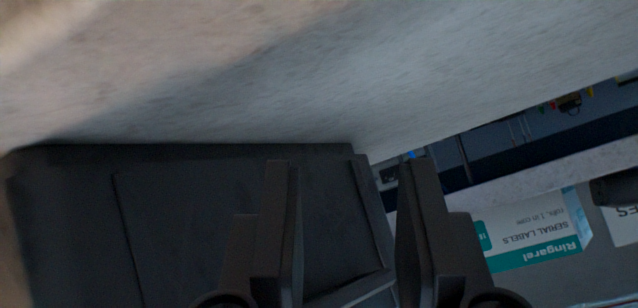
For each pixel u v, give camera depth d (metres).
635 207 0.634
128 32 0.114
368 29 0.153
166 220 0.186
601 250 5.303
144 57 0.128
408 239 0.121
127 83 0.140
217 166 0.216
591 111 5.331
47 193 0.157
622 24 0.239
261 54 0.148
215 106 0.180
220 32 0.127
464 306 0.098
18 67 0.115
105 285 0.160
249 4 0.118
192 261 0.190
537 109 5.544
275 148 0.262
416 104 0.274
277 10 0.125
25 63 0.114
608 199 0.519
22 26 0.107
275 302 0.104
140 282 0.169
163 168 0.193
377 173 6.276
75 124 0.157
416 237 0.111
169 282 0.179
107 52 0.120
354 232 0.285
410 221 0.117
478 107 0.339
